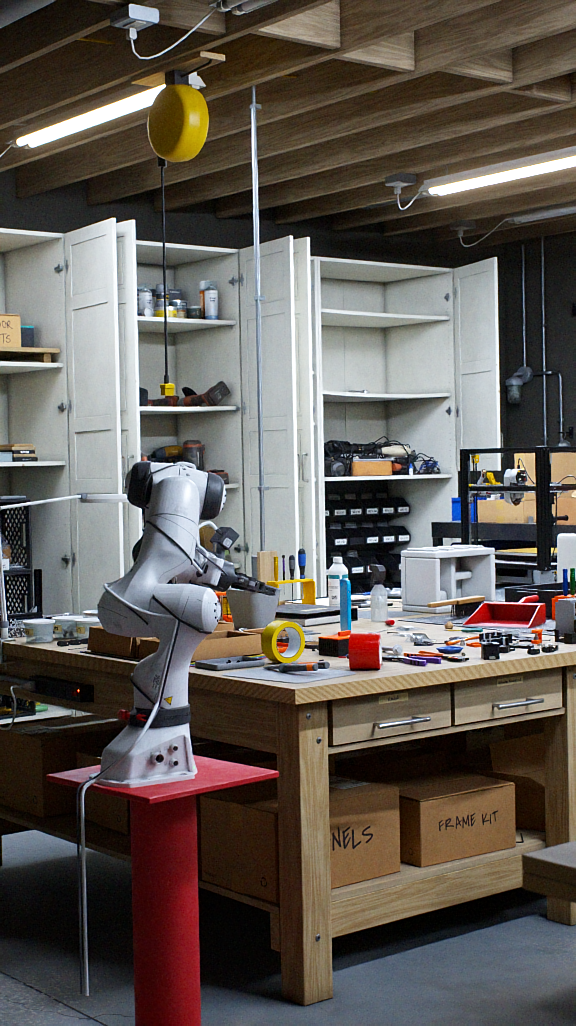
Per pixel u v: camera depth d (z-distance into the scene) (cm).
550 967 384.9
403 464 878.7
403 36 529.8
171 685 309.6
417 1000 363.1
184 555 316.2
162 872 308.7
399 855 396.7
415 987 372.2
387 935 413.8
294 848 361.3
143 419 802.6
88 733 476.7
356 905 381.9
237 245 842.7
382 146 667.5
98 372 681.0
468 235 913.6
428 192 701.6
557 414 942.3
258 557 563.6
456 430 865.8
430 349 878.1
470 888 406.8
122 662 409.6
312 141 641.3
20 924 430.6
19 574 697.5
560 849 160.8
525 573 639.4
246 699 375.9
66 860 500.5
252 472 764.2
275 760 415.9
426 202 821.7
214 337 786.9
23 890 465.6
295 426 728.0
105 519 679.6
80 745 474.8
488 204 841.8
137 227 802.2
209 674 380.1
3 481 752.3
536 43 543.0
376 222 857.7
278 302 736.0
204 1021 352.2
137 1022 313.1
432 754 453.5
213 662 397.3
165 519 317.2
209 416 792.6
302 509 740.6
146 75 522.3
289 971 364.3
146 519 321.6
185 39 500.1
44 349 705.3
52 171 729.0
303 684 359.3
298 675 373.2
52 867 492.0
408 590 531.5
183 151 511.3
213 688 377.2
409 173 715.3
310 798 360.9
